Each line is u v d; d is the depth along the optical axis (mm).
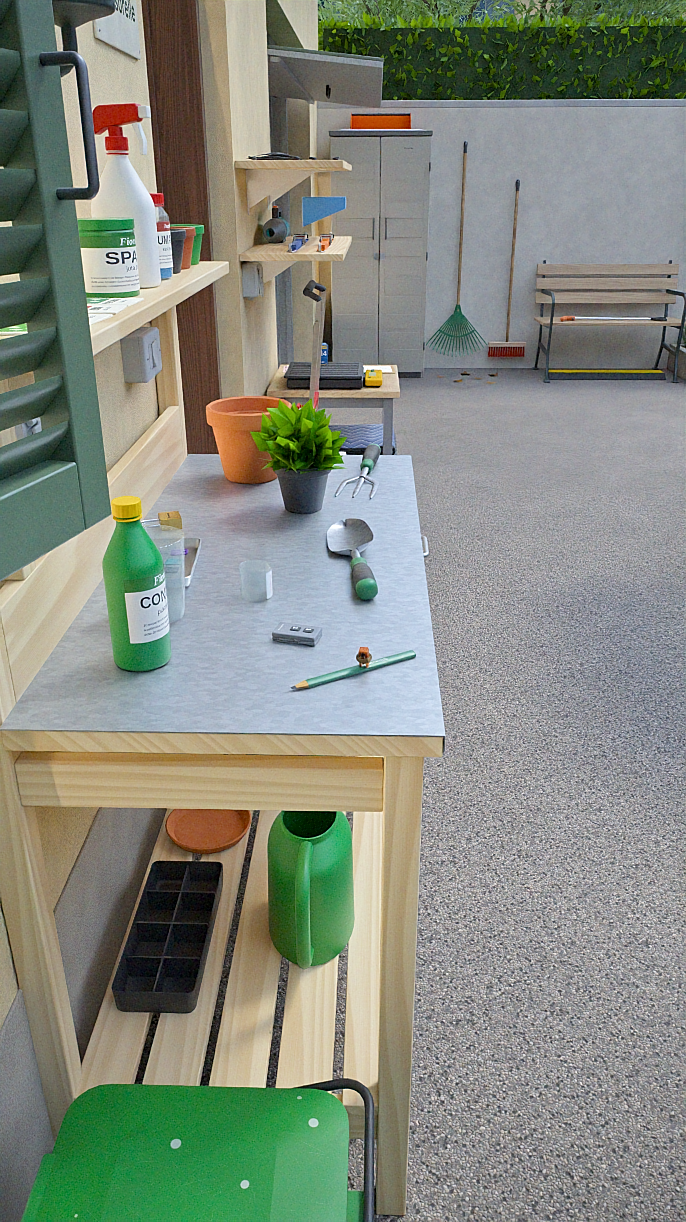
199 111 2824
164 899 1612
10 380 1159
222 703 1067
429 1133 1500
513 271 7247
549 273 7203
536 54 7050
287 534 1577
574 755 2485
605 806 2282
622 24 7165
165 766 1057
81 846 1464
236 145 2991
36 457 844
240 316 3126
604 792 2334
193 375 3166
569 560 3759
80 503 882
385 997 1189
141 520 1635
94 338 981
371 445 1971
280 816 1525
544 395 6644
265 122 3754
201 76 2802
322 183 7071
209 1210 975
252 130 3368
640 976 1794
